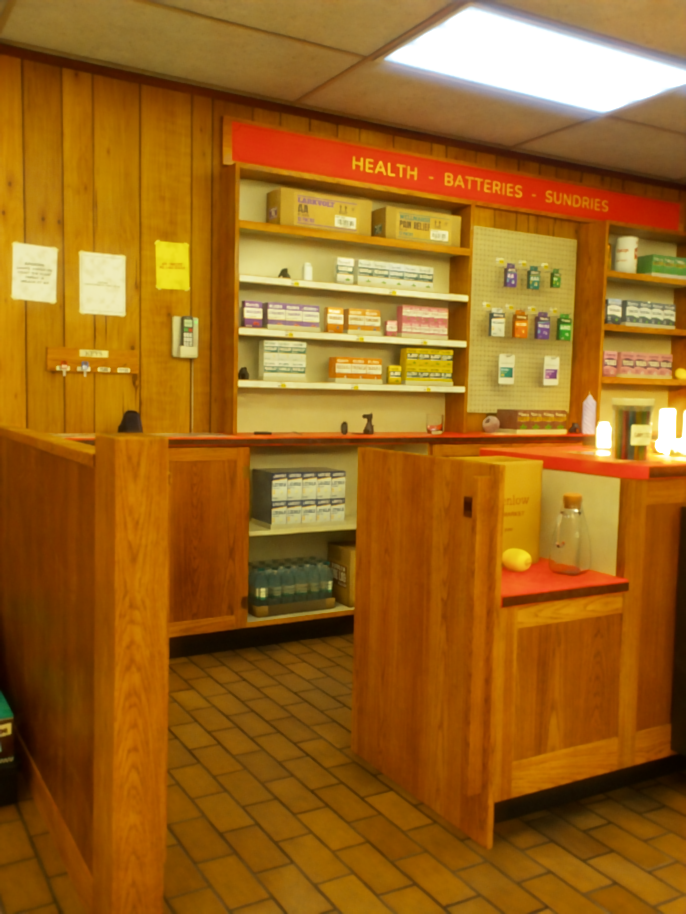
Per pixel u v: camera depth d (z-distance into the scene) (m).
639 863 2.082
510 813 2.270
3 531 2.722
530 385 4.689
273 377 3.786
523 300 4.617
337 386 3.925
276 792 2.391
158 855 1.696
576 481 2.452
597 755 2.312
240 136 3.751
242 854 2.073
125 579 1.619
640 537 2.328
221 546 3.549
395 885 1.959
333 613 3.856
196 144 3.689
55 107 3.401
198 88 3.656
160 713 1.674
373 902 1.894
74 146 3.446
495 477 2.059
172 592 3.461
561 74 3.420
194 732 2.791
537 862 2.071
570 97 3.678
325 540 4.143
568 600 2.216
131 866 1.671
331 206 3.855
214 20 3.007
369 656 2.571
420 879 1.986
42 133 3.384
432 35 3.074
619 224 4.656
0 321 3.361
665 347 5.199
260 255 3.861
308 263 3.873
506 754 2.151
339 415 4.127
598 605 2.270
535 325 4.567
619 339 5.005
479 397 4.523
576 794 2.385
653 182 5.025
